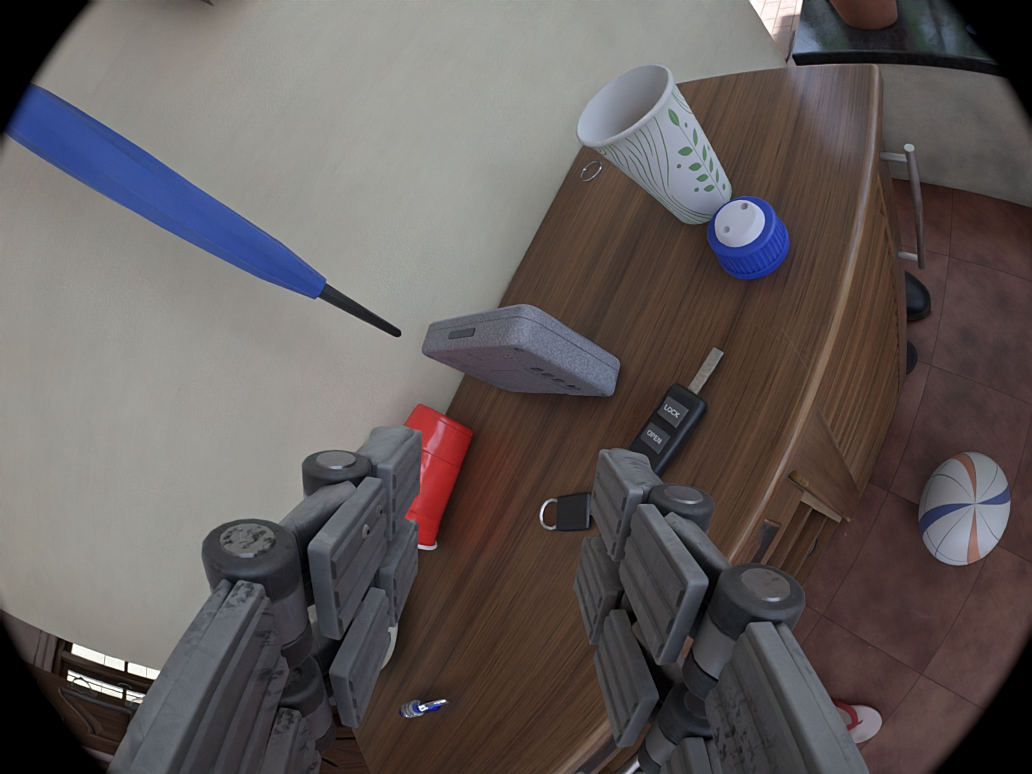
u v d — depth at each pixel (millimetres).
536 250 450
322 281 309
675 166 243
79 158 156
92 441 265
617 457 107
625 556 84
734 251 236
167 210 215
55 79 135
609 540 94
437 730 301
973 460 420
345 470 78
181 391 315
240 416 355
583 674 234
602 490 107
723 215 241
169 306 290
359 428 429
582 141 249
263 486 385
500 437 385
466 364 330
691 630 64
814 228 220
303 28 268
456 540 380
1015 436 428
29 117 107
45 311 210
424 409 384
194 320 308
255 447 371
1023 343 441
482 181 420
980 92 329
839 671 566
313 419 398
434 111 368
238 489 370
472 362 318
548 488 320
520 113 415
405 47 327
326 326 381
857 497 595
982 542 355
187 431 327
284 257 284
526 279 444
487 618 315
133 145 189
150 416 301
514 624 293
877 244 287
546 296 408
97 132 160
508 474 360
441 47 345
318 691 53
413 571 114
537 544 308
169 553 334
